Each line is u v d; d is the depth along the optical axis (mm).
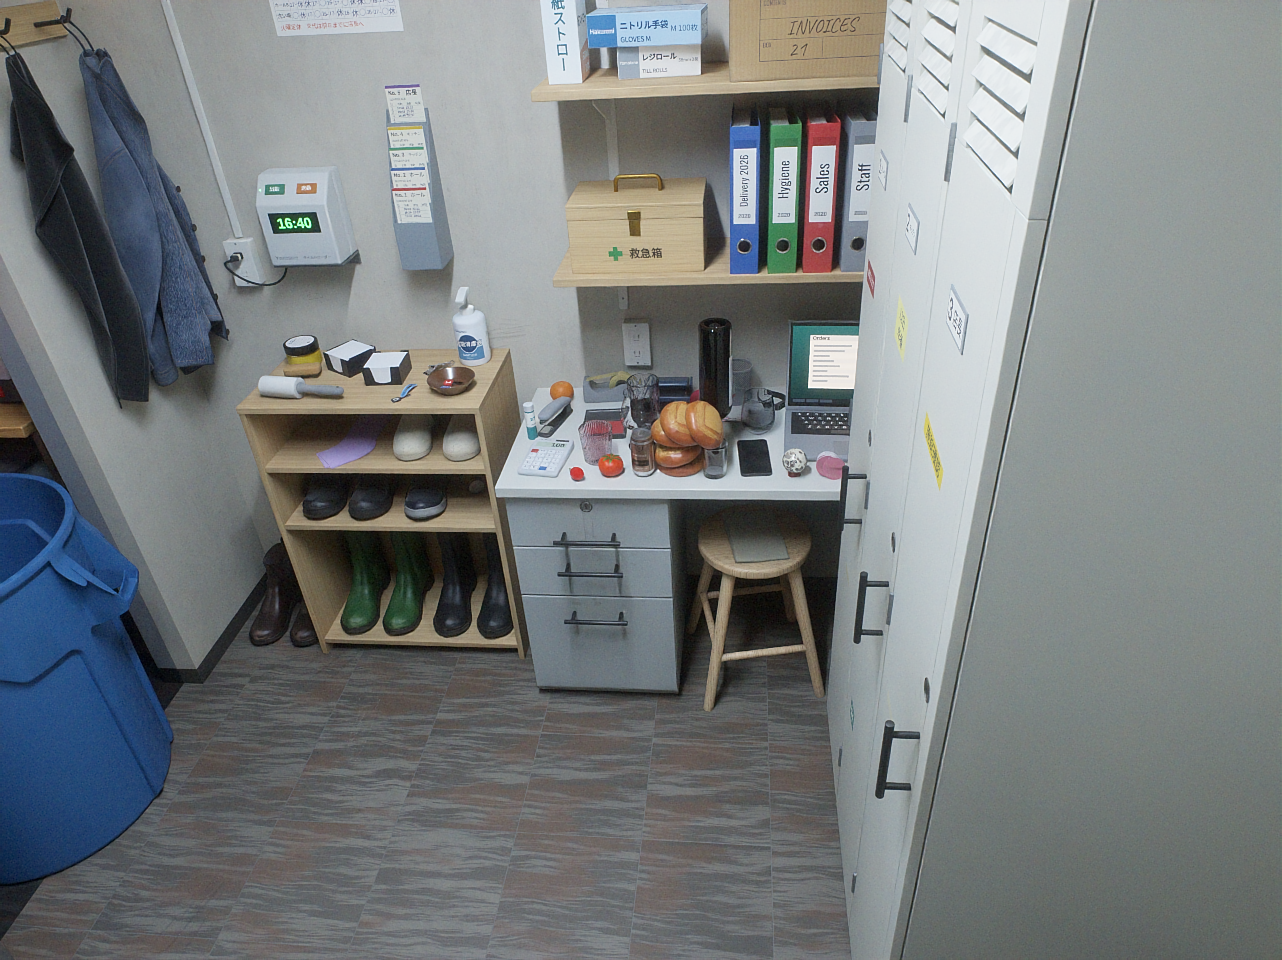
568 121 2038
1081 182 671
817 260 1896
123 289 2054
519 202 2155
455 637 2583
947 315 952
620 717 2366
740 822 2077
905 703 1189
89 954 1899
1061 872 1141
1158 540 843
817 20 1640
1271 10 598
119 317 2068
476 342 2254
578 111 2023
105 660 2033
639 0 1885
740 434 2161
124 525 2246
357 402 2159
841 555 1968
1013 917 1206
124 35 2029
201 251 2311
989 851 1132
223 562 2657
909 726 1160
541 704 2421
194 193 2224
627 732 2322
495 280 2274
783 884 1941
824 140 1759
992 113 796
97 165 2032
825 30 1648
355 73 2025
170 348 2237
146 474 2310
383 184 2163
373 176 2155
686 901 1921
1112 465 803
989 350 797
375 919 1928
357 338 2409
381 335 2396
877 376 1461
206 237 2288
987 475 826
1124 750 1006
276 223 2122
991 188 795
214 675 2589
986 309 808
